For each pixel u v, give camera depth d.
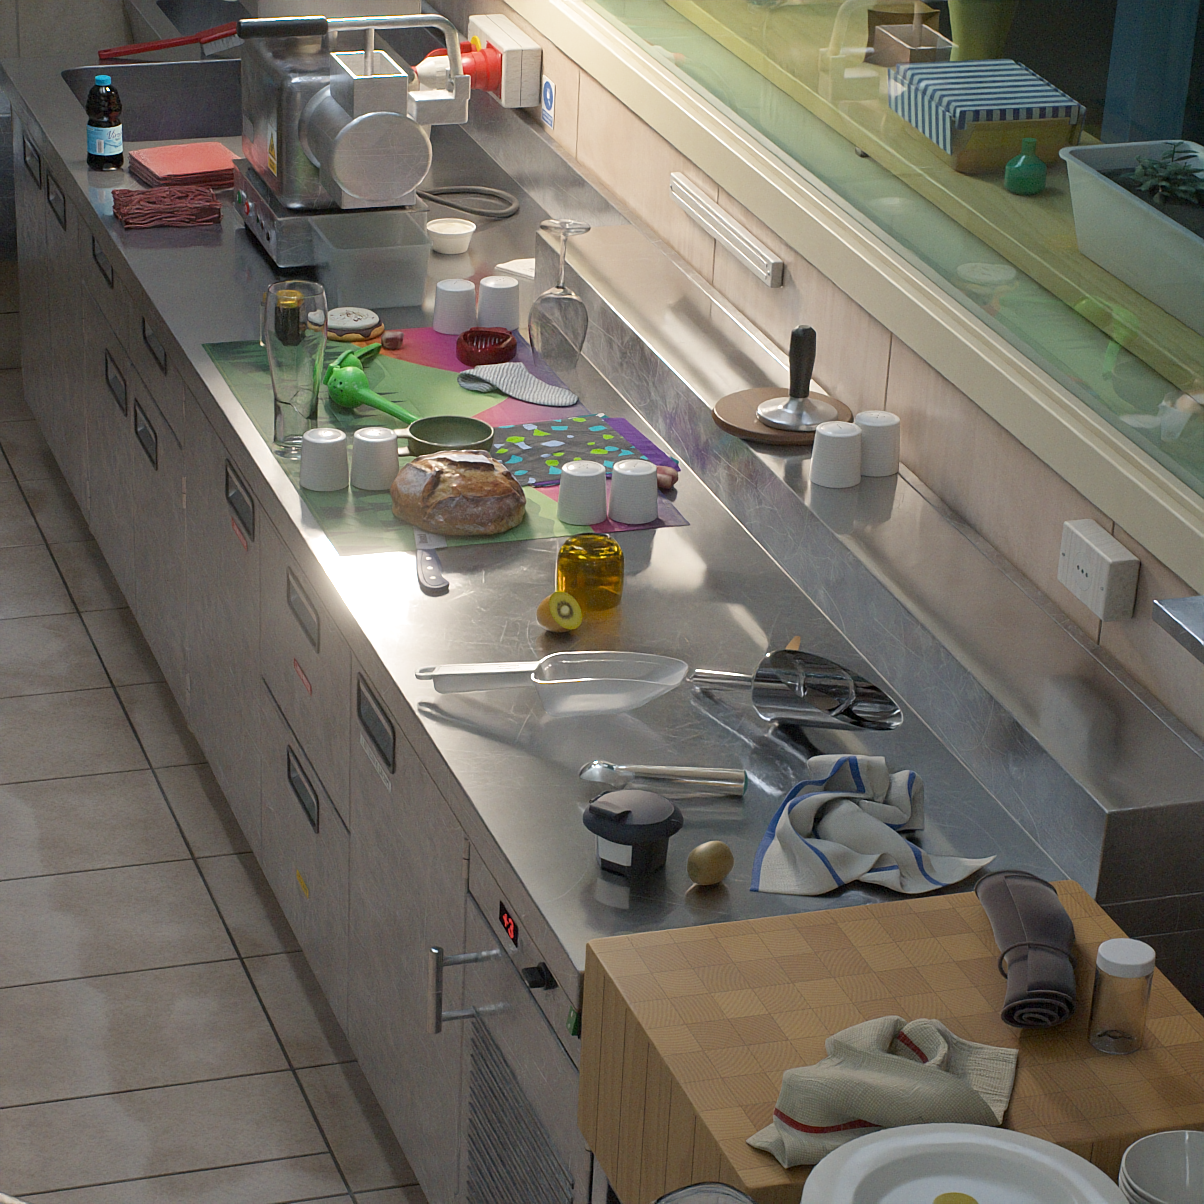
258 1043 4.718
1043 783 3.564
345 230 5.134
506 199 5.516
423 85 5.813
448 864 3.844
